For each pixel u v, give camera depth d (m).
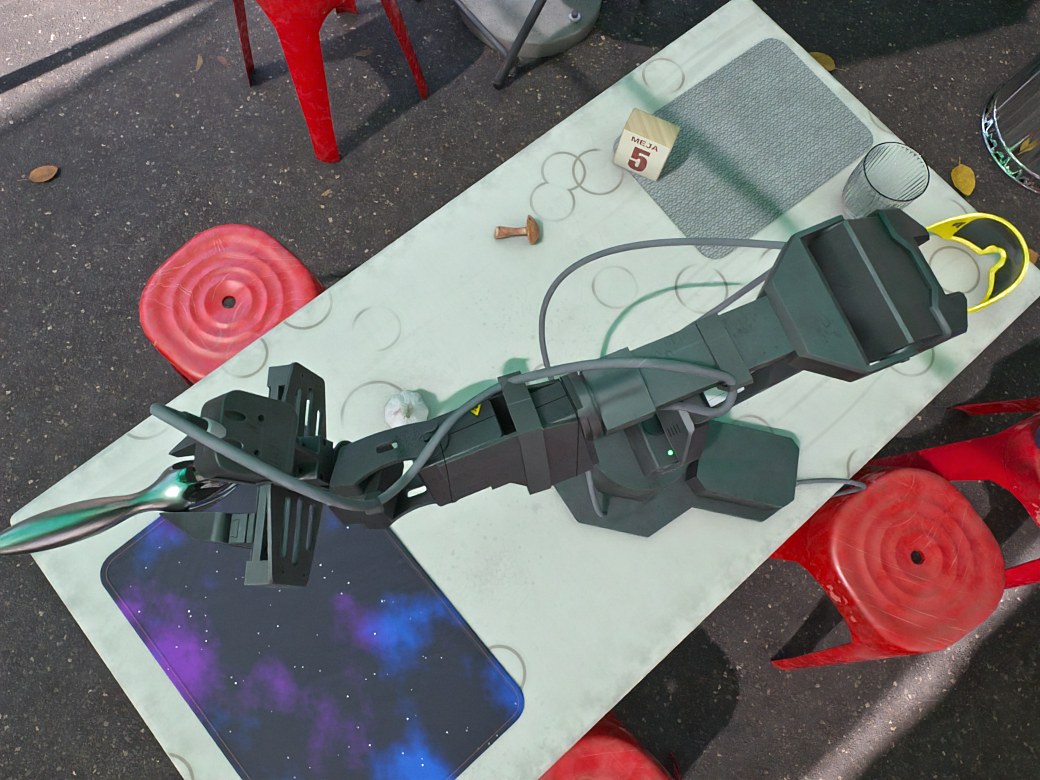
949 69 1.933
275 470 0.335
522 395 0.440
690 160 0.959
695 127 0.972
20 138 1.729
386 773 0.747
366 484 0.440
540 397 0.451
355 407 0.849
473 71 1.849
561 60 1.872
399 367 0.865
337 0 1.406
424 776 0.748
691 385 0.442
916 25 1.965
